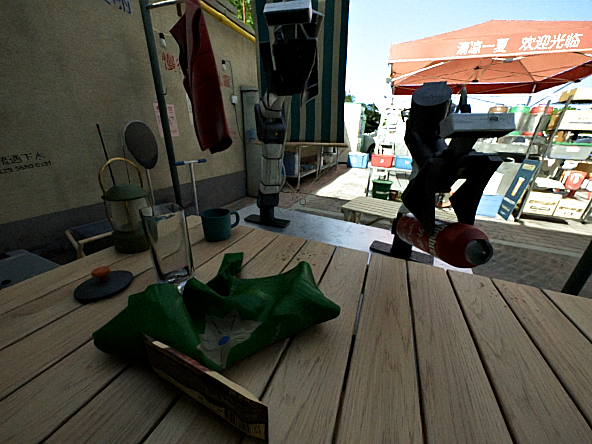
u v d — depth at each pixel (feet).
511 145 10.078
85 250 5.507
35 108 4.367
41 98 4.417
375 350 1.076
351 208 6.357
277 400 0.859
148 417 0.791
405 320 1.260
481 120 0.943
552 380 0.976
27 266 3.039
